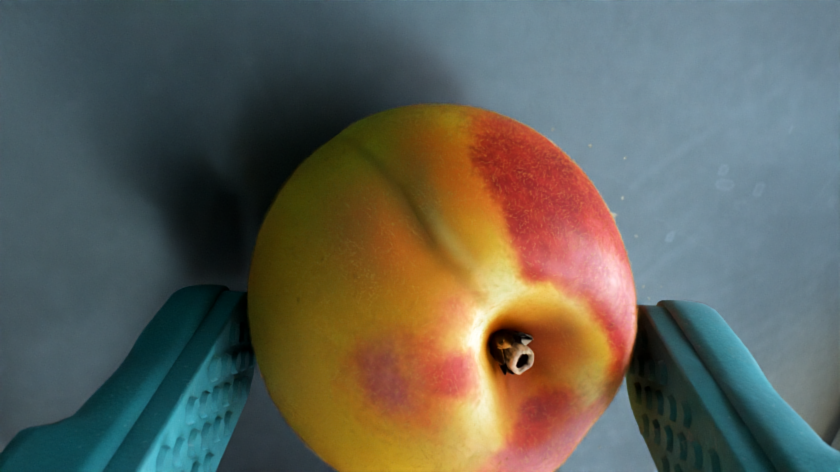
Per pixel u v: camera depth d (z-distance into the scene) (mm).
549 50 123
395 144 88
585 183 93
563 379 86
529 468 84
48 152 106
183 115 110
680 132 136
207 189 115
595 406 88
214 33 107
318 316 80
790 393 171
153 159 111
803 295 160
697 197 142
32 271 111
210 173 114
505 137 89
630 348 90
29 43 100
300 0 108
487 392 81
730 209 146
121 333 119
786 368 167
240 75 110
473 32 118
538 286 79
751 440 71
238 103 111
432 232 79
